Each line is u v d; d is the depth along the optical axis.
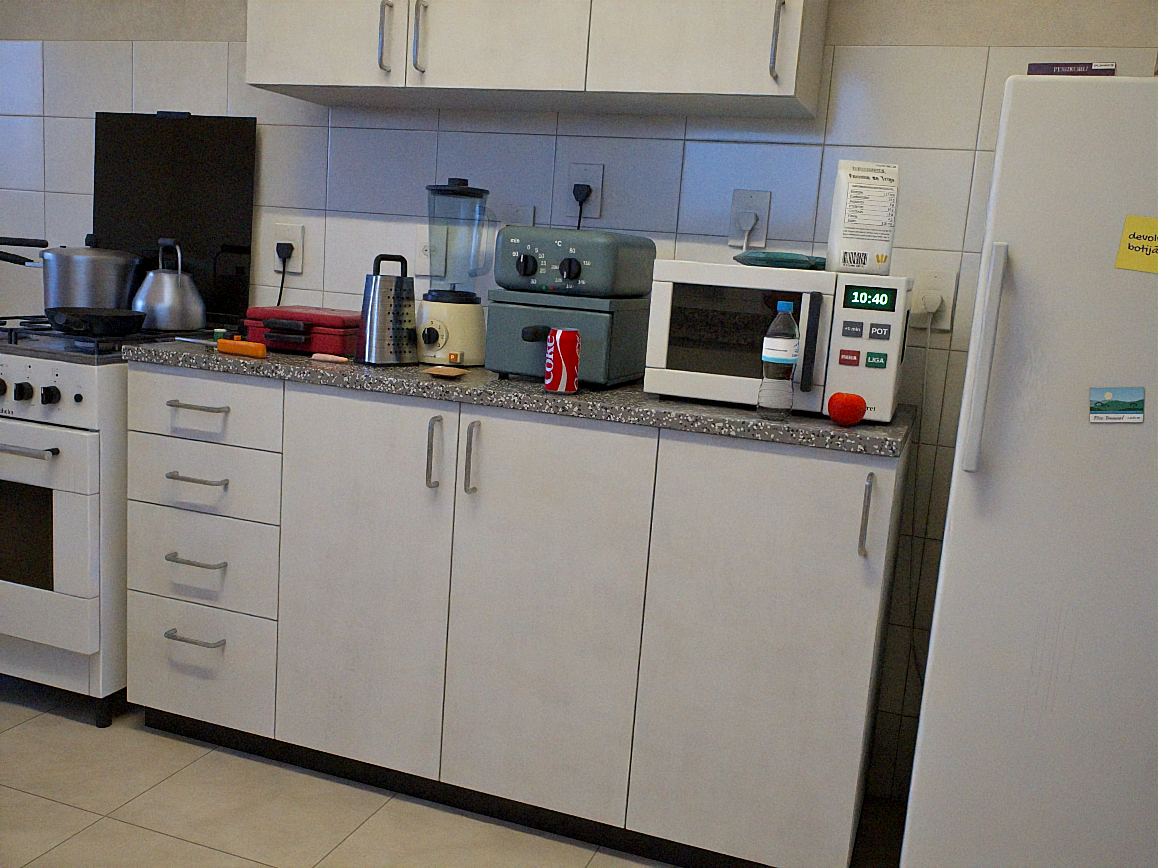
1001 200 1.573
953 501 1.654
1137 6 2.020
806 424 1.837
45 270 2.619
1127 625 1.592
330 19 2.256
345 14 2.242
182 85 2.755
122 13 2.795
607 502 1.942
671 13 2.014
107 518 2.329
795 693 1.870
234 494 2.221
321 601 2.183
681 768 1.963
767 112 2.184
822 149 2.242
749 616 1.880
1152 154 1.499
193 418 2.231
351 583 2.153
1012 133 1.556
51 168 2.934
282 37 2.300
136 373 2.266
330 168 2.642
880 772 2.377
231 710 2.300
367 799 2.214
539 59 2.113
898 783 2.366
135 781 2.217
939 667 1.693
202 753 2.356
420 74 2.203
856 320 1.868
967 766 1.699
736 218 2.310
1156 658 1.584
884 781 2.376
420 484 2.069
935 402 2.233
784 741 1.889
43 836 1.996
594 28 2.067
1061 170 1.541
